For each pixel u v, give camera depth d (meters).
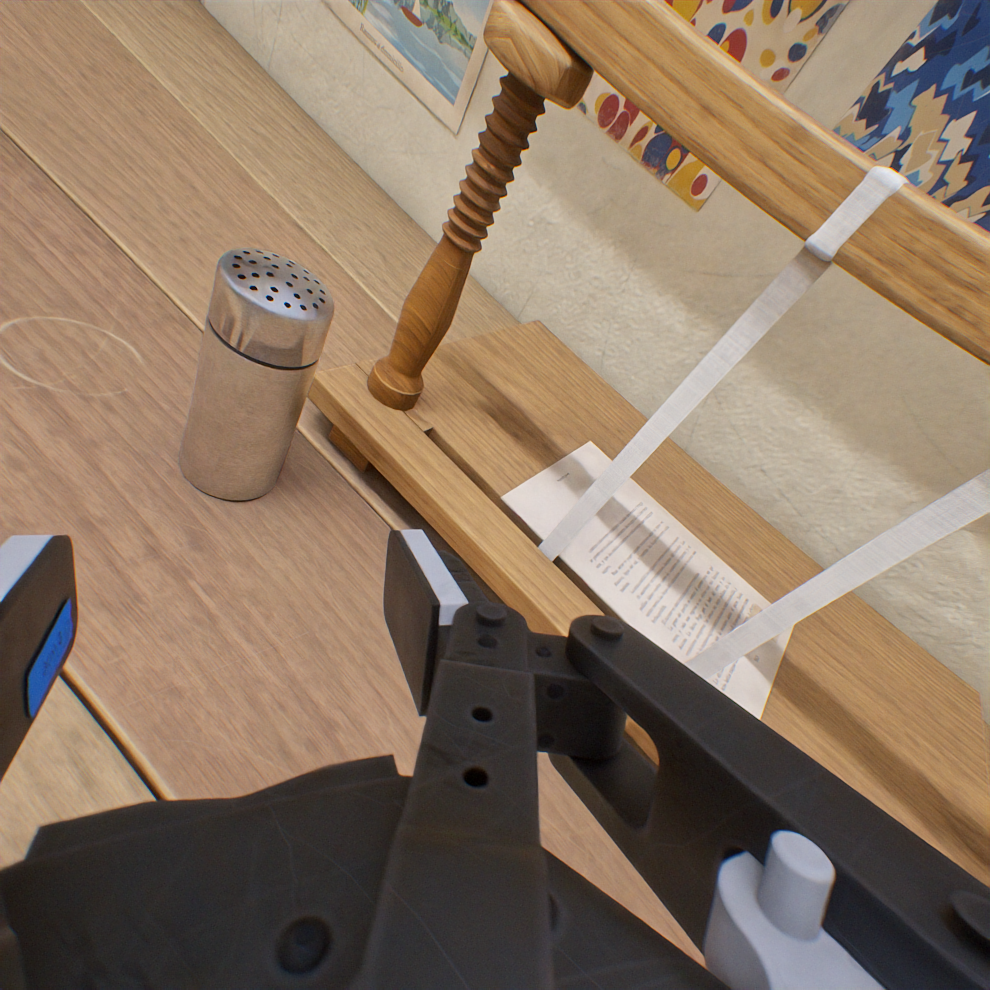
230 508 0.338
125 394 0.357
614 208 0.586
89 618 0.272
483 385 0.468
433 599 0.104
